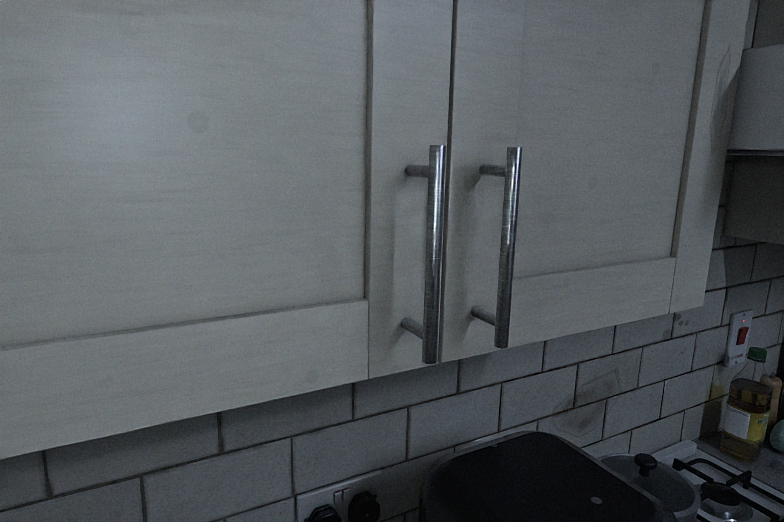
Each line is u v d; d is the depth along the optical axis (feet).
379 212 1.333
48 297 1.039
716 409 4.480
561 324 1.752
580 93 1.622
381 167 1.310
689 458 4.149
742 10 1.890
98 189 1.044
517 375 3.204
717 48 1.863
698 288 2.106
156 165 1.086
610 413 3.747
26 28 0.940
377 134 1.287
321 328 1.318
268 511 2.546
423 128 1.347
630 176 1.812
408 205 1.370
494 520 1.990
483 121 1.434
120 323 1.113
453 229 1.456
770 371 4.824
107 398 1.106
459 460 2.348
